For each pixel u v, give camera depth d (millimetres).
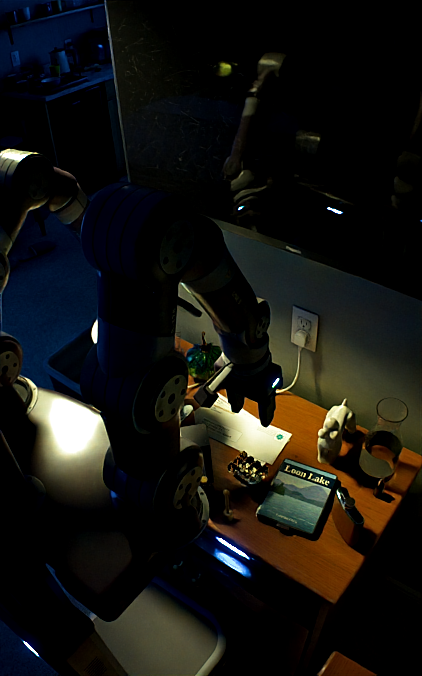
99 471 805
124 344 513
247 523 1126
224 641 1403
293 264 1211
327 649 1569
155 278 476
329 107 824
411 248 874
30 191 781
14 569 638
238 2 808
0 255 772
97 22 4155
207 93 961
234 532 1111
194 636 1415
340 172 882
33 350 2800
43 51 3885
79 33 4068
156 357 528
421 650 1525
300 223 1000
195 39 905
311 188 939
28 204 790
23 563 650
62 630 788
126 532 701
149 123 1099
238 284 631
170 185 1166
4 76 3716
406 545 1514
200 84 959
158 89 1029
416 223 842
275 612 1198
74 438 857
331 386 1352
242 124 954
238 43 857
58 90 3520
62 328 2928
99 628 1440
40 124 3656
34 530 726
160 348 526
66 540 713
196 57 927
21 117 3613
